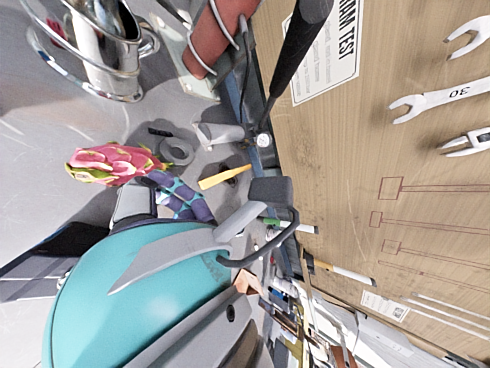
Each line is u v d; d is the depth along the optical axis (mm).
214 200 353
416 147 272
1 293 63
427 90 228
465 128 227
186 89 290
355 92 278
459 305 400
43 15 103
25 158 124
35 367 119
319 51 275
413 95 218
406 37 212
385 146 298
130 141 198
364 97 275
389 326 679
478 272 328
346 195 413
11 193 117
